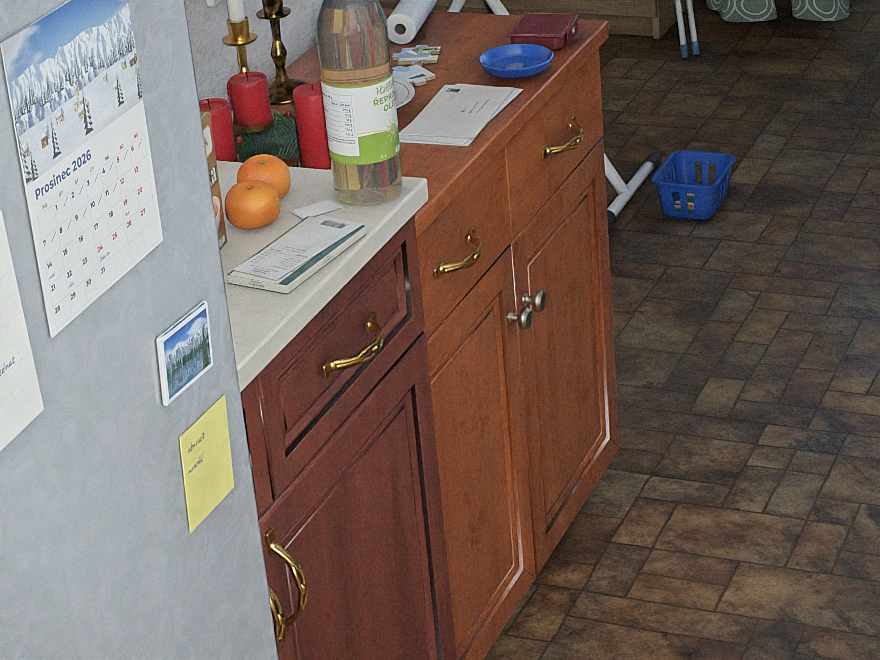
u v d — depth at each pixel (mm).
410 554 2566
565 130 3077
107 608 1422
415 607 2599
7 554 1303
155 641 1490
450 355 2782
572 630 3174
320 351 2275
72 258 1334
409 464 2534
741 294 4112
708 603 3207
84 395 1368
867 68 5129
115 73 1364
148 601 1475
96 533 1399
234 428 1585
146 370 1443
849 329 3949
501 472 3000
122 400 1415
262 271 2213
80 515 1378
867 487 3459
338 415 2320
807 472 3515
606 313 3343
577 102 3112
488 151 2774
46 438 1330
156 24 1417
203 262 1513
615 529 3410
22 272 1287
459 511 2867
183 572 1522
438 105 2894
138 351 1430
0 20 1238
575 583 3284
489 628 3005
